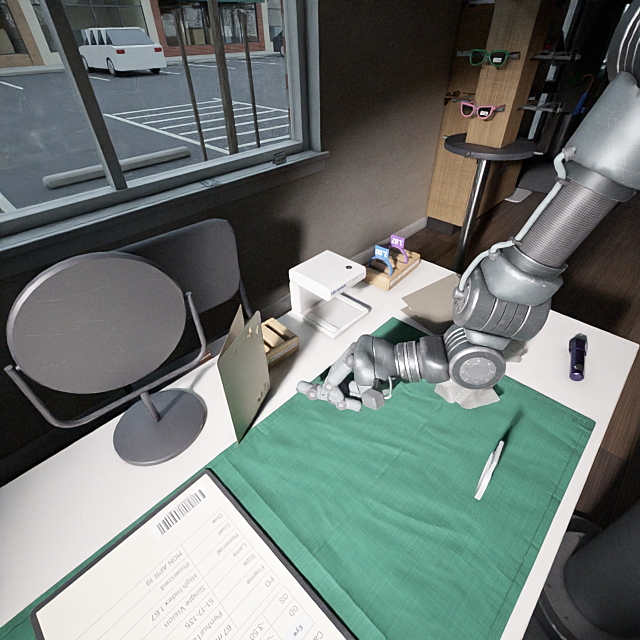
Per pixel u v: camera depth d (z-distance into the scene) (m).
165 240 0.926
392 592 0.409
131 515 0.479
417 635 0.380
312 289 0.708
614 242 2.611
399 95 1.960
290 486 0.504
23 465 1.314
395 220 2.500
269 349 0.670
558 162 0.334
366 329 0.765
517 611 0.395
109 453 0.549
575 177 0.333
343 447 0.549
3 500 0.497
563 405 0.605
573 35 3.406
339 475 0.515
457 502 0.485
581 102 3.708
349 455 0.539
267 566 0.426
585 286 2.184
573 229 0.352
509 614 0.392
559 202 0.351
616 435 1.396
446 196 2.596
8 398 1.191
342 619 0.390
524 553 0.437
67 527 0.469
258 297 1.843
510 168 2.800
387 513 0.474
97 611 0.395
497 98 1.474
